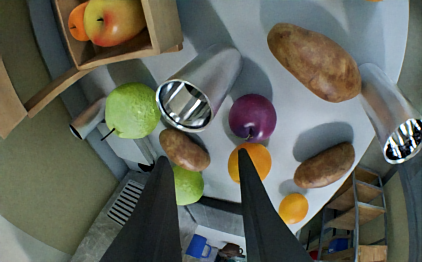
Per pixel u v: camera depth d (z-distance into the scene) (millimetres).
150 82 261
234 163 232
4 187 170
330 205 1327
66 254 310
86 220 410
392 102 73
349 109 164
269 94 202
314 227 2304
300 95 185
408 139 72
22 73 200
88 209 422
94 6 107
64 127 340
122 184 496
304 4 114
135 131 234
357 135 179
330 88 117
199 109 161
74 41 187
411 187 629
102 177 479
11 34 136
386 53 96
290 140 236
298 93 185
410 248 322
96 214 451
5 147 182
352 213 951
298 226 431
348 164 170
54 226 295
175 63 221
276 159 274
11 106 106
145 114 229
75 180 381
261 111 173
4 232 135
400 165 841
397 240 535
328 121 190
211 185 418
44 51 227
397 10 55
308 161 220
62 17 149
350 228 1121
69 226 345
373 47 103
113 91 222
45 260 229
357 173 1165
